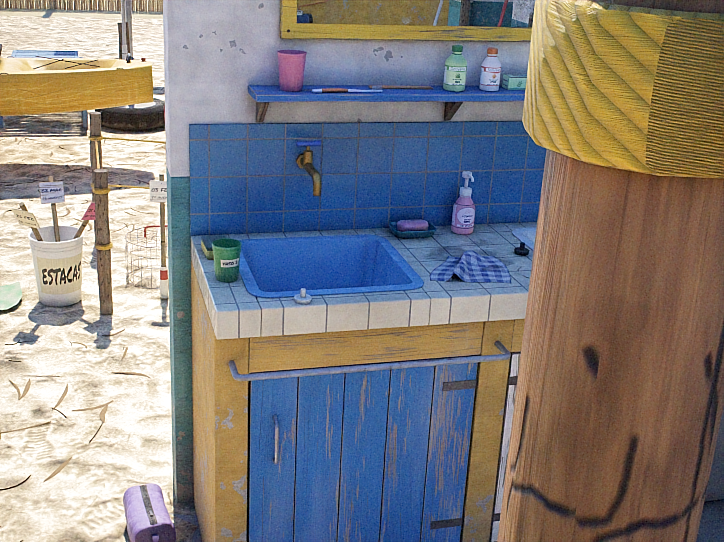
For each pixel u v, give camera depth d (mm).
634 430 346
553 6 319
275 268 2626
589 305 338
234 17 2465
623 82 304
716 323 338
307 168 2544
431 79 2664
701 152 304
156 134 7203
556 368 355
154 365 3754
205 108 2526
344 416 2408
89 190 5817
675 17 292
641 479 354
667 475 353
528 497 380
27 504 2882
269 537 2474
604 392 345
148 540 2619
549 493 368
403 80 2643
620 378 340
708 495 3065
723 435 2974
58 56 8340
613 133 310
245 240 2602
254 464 2387
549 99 327
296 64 2449
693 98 298
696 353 338
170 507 2901
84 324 4069
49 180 4292
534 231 2811
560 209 341
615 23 300
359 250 2679
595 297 336
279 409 2351
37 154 6510
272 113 2578
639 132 306
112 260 4773
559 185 340
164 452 3187
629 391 341
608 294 334
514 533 391
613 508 358
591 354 343
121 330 4029
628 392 341
